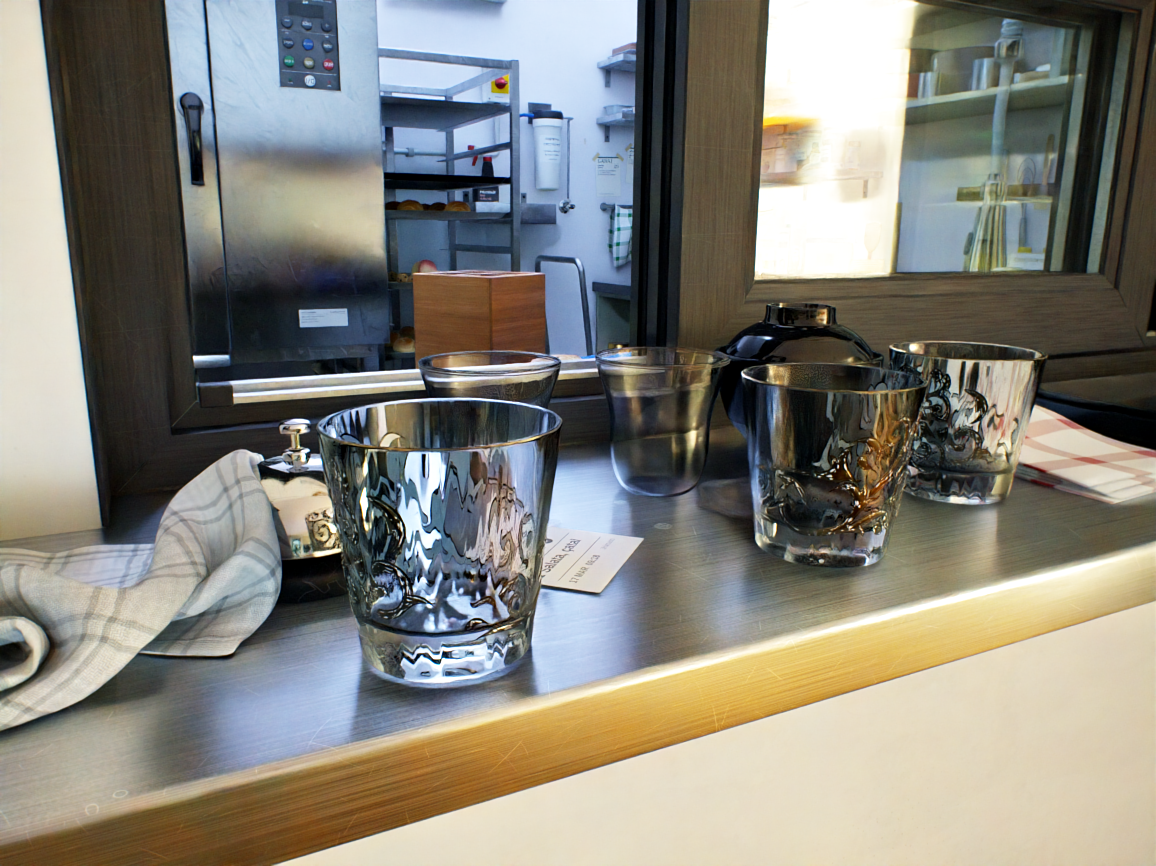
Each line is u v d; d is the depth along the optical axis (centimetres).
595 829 64.5
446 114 270.0
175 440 51.6
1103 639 90.4
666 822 67.6
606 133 352.5
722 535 44.9
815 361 53.5
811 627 34.5
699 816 69.1
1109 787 97.1
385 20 306.1
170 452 51.6
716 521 47.0
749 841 72.3
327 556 37.5
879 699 76.1
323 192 207.2
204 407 53.7
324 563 36.9
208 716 27.8
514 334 114.2
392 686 29.7
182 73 189.3
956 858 86.4
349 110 206.0
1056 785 92.0
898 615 36.3
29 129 40.3
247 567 32.9
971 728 83.1
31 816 23.0
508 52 328.2
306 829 26.1
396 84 312.2
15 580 29.9
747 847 72.3
